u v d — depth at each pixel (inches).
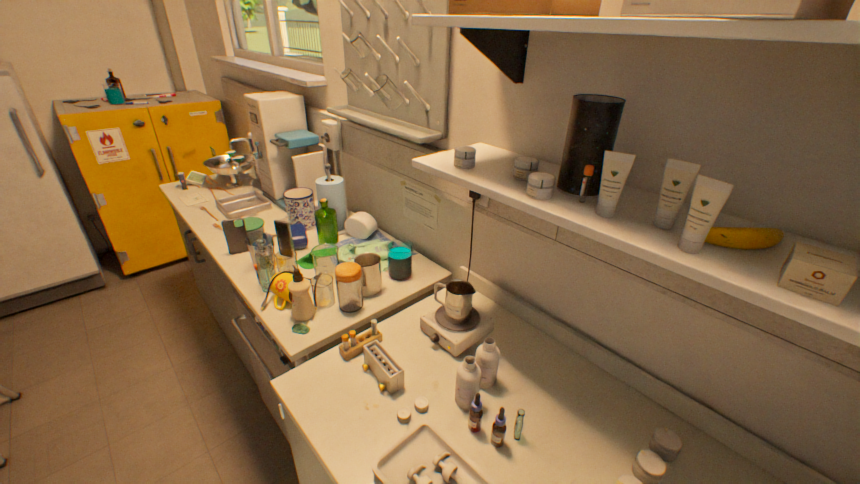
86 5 104.85
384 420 37.23
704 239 25.08
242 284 55.47
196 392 81.32
